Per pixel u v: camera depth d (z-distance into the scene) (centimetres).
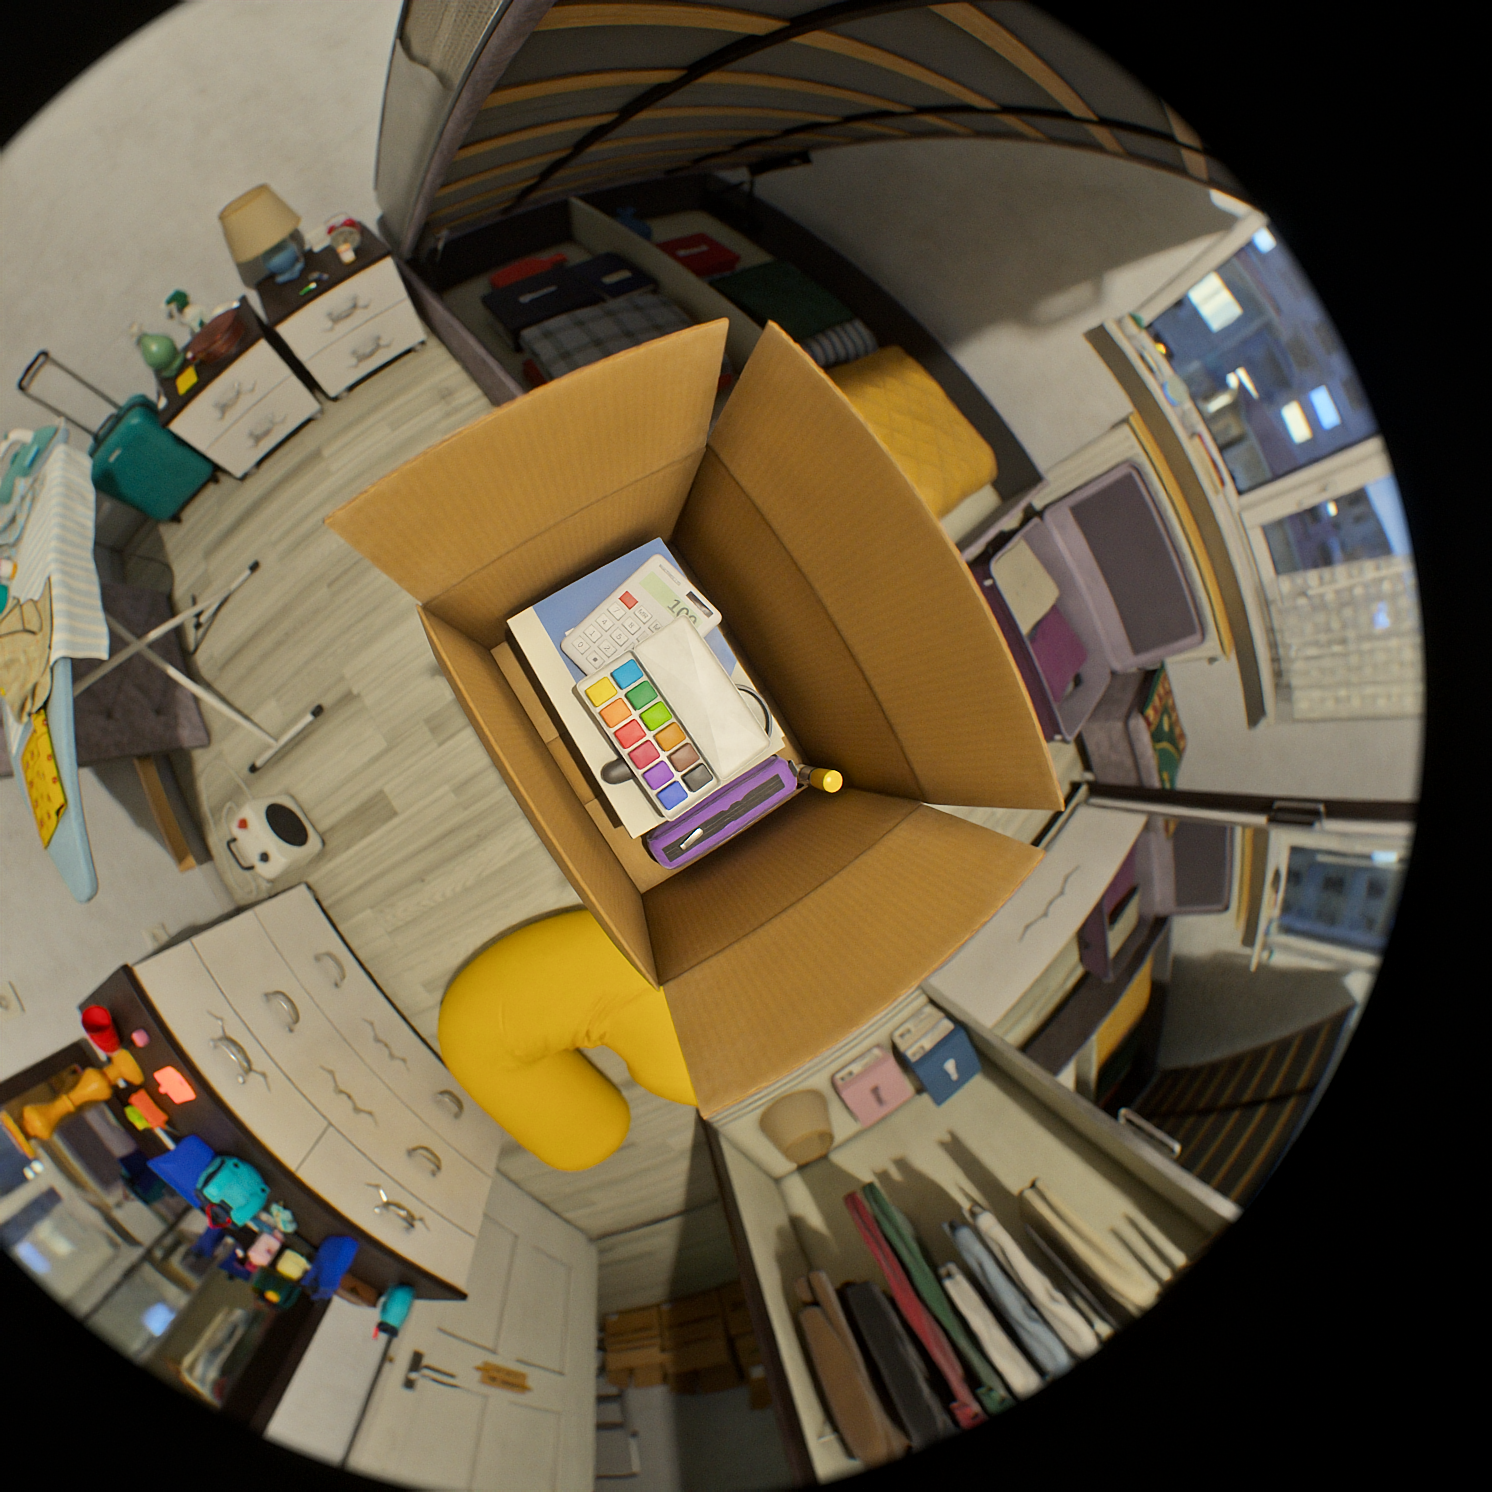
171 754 125.9
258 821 101.8
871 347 121.2
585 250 133.1
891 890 28.1
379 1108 78.4
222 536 131.3
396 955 122.2
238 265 73.7
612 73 22.7
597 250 128.6
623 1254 110.3
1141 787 88.0
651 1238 111.5
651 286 121.2
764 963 29.5
